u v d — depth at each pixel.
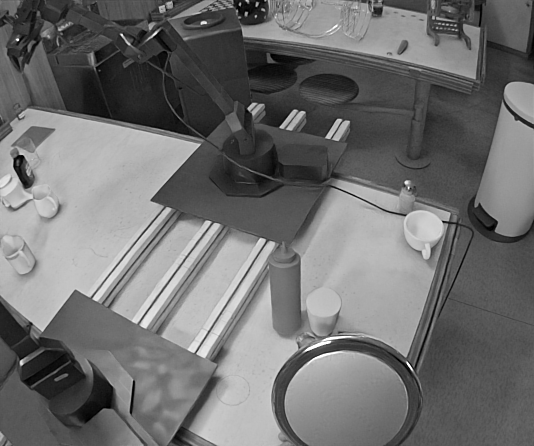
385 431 0.511
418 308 0.799
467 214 1.935
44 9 0.664
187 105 1.523
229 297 0.819
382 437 0.513
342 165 2.261
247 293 0.830
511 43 3.115
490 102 2.626
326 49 1.644
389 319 0.792
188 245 0.920
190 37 1.328
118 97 1.724
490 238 1.809
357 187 1.051
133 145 1.281
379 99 2.700
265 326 0.812
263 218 0.945
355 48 1.625
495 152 1.628
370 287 0.848
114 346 0.753
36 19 0.729
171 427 0.637
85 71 1.581
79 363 0.641
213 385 0.735
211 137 1.179
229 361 0.767
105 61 1.577
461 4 1.479
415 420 0.500
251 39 1.779
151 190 1.121
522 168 1.506
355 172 2.213
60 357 0.587
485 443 1.182
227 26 1.351
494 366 1.388
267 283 0.882
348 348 0.522
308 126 2.538
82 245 1.007
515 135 1.452
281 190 1.001
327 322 0.708
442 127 2.439
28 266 0.938
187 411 0.656
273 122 2.601
